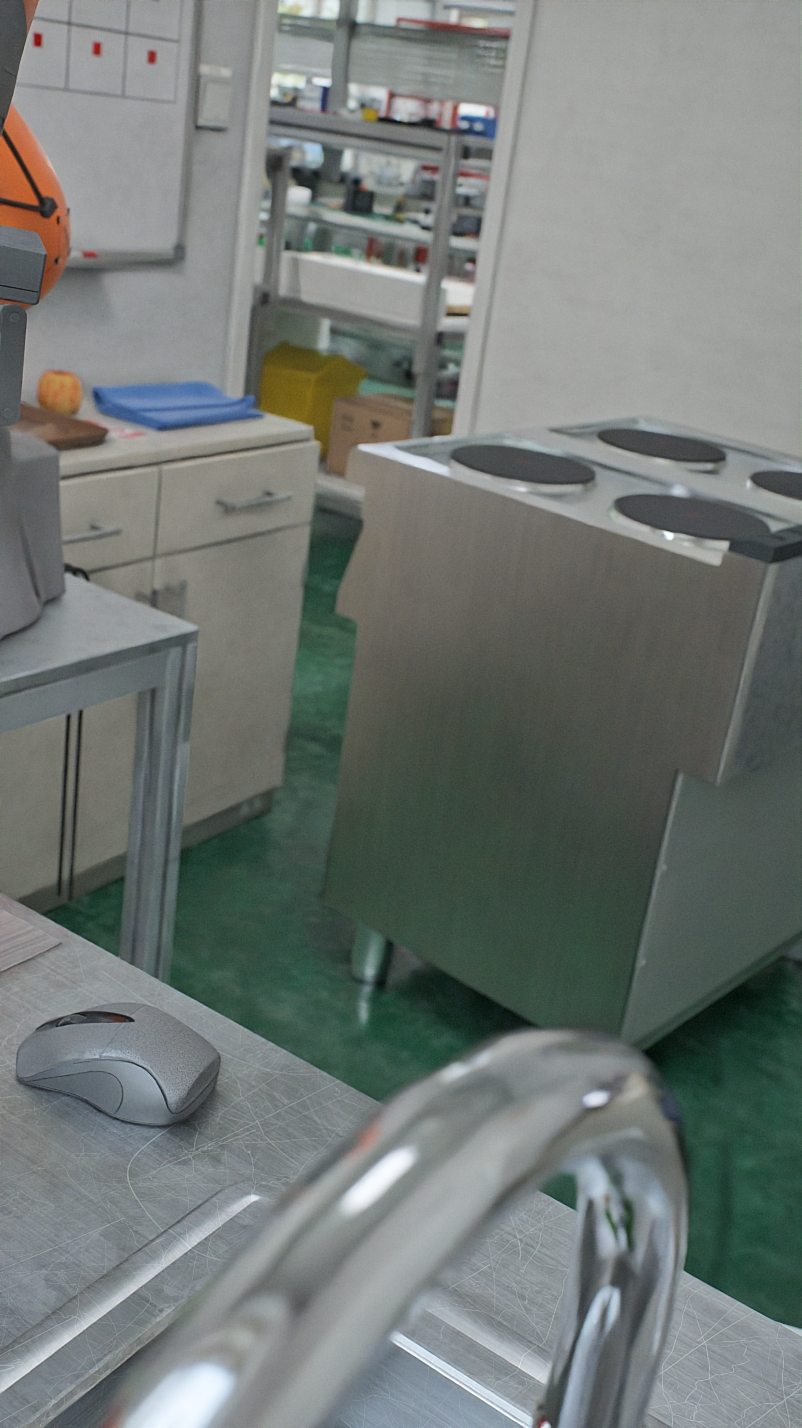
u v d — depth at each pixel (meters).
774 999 2.613
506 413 3.830
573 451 2.406
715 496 2.246
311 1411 0.178
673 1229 0.295
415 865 2.323
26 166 1.224
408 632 2.234
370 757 2.339
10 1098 0.758
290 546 2.764
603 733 2.040
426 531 2.171
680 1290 0.696
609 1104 0.236
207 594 2.610
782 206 3.330
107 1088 0.754
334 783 3.186
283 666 2.870
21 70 2.371
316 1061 2.268
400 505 2.193
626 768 2.027
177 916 2.601
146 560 2.456
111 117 2.550
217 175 2.818
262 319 4.453
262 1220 0.193
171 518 2.469
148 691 1.507
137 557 2.431
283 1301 0.181
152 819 1.548
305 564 2.816
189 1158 0.734
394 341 7.967
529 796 2.147
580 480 2.216
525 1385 0.628
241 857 2.829
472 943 2.279
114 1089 0.753
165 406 2.621
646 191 3.488
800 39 3.222
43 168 1.269
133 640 1.439
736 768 1.969
